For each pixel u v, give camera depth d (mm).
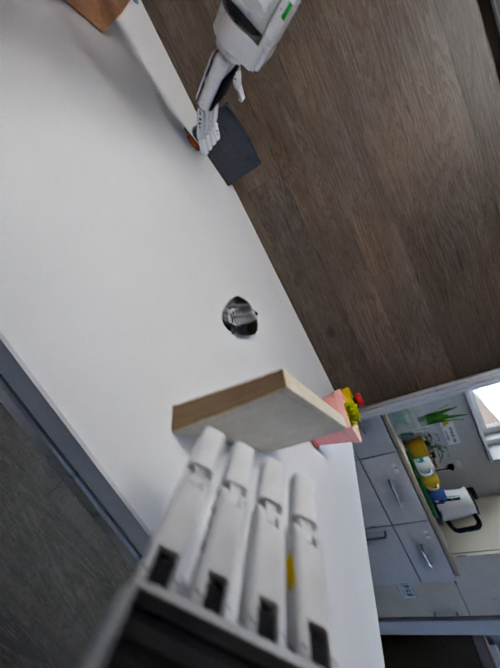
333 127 717
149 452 207
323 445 600
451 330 815
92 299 215
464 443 1756
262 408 221
